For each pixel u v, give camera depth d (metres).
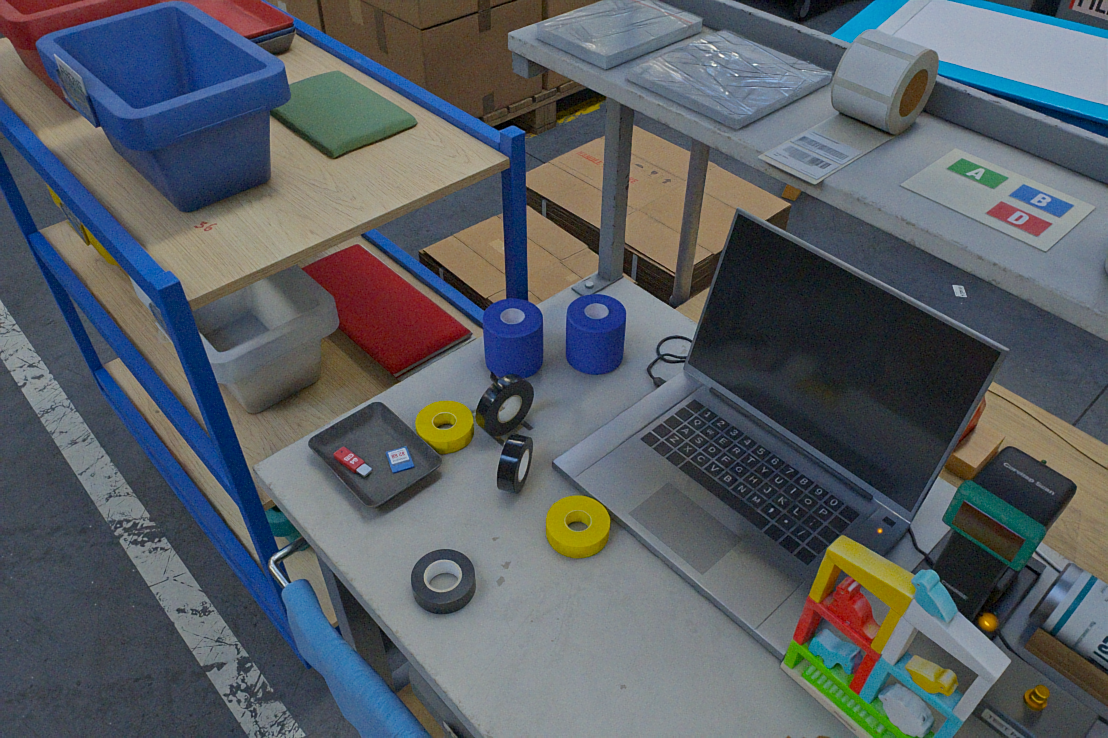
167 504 1.835
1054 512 0.688
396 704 0.818
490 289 1.742
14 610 1.644
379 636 1.189
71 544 1.757
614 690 0.759
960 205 0.636
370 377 1.333
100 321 1.406
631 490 0.906
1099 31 2.447
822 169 0.670
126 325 1.418
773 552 0.850
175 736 1.472
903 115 0.709
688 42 0.848
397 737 0.797
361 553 0.861
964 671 0.774
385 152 1.141
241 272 0.949
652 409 0.992
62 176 1.071
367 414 0.983
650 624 0.807
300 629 0.882
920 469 0.849
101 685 1.537
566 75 0.826
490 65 2.723
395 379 1.330
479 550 0.865
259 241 0.992
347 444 0.961
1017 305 2.356
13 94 1.262
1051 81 2.195
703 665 0.777
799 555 0.847
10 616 1.635
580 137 3.011
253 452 1.220
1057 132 0.671
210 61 1.097
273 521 1.378
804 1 3.739
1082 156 0.665
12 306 2.313
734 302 0.957
